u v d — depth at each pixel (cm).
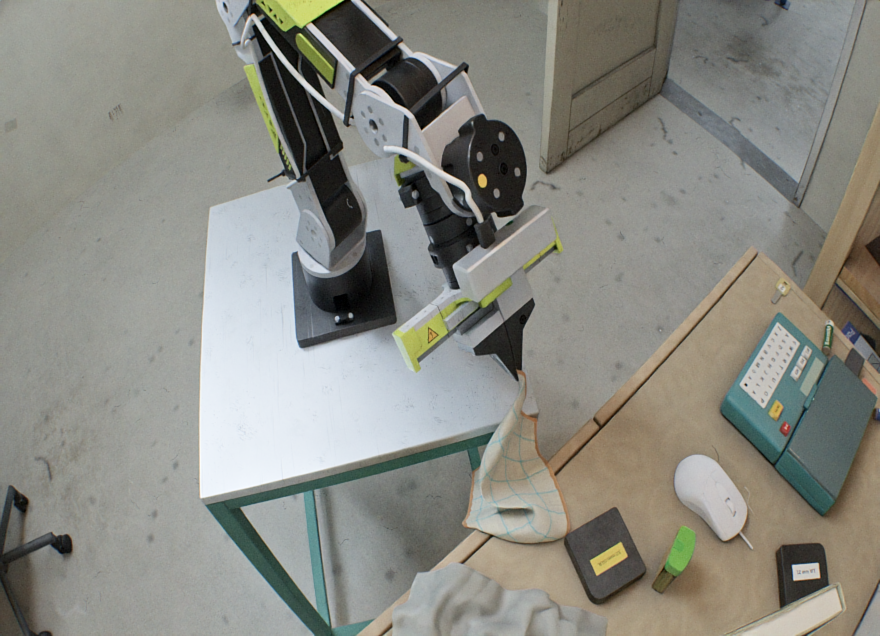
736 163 218.8
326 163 67.6
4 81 168.2
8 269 204.1
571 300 184.2
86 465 156.8
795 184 212.8
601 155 219.6
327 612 124.4
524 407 74.0
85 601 134.5
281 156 65.9
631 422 71.0
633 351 174.0
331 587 140.6
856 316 119.8
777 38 278.5
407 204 51.6
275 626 135.0
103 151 223.6
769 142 227.1
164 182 222.7
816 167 191.1
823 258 81.0
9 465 155.5
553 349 175.1
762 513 63.8
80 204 221.1
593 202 206.3
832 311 120.6
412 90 48.1
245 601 138.0
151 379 172.9
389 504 152.0
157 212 213.3
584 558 61.0
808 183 197.3
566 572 62.0
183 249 201.6
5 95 171.7
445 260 53.0
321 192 68.1
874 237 81.6
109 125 219.3
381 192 94.3
